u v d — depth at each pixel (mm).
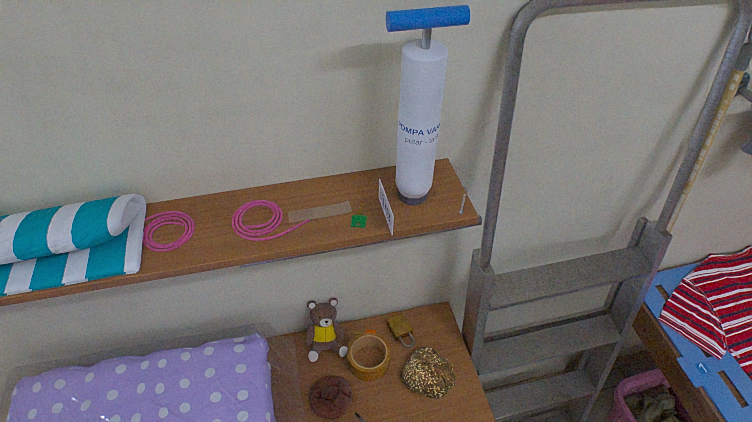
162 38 593
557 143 903
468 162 883
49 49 567
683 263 1411
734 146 1048
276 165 783
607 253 1090
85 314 934
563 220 1092
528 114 833
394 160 837
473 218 761
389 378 1063
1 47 551
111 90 625
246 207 768
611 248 1238
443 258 1085
